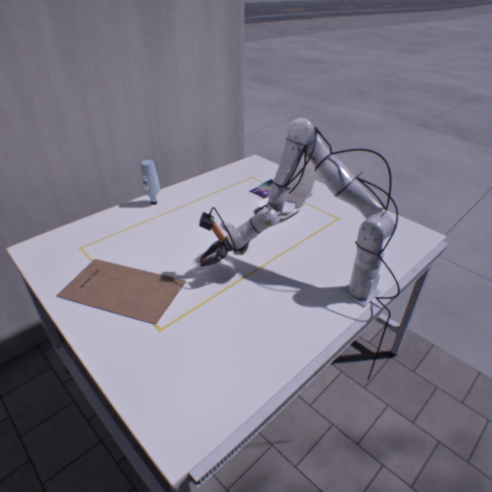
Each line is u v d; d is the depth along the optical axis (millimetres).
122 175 2220
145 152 2264
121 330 1275
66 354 1966
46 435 1828
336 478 1703
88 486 1646
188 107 2346
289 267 1559
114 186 2213
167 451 955
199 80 2319
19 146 1749
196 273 1519
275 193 1327
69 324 1292
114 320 1311
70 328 1277
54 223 2045
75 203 2084
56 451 1766
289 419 1938
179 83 2228
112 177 2179
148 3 1887
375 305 1395
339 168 1265
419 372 2175
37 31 1597
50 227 2037
